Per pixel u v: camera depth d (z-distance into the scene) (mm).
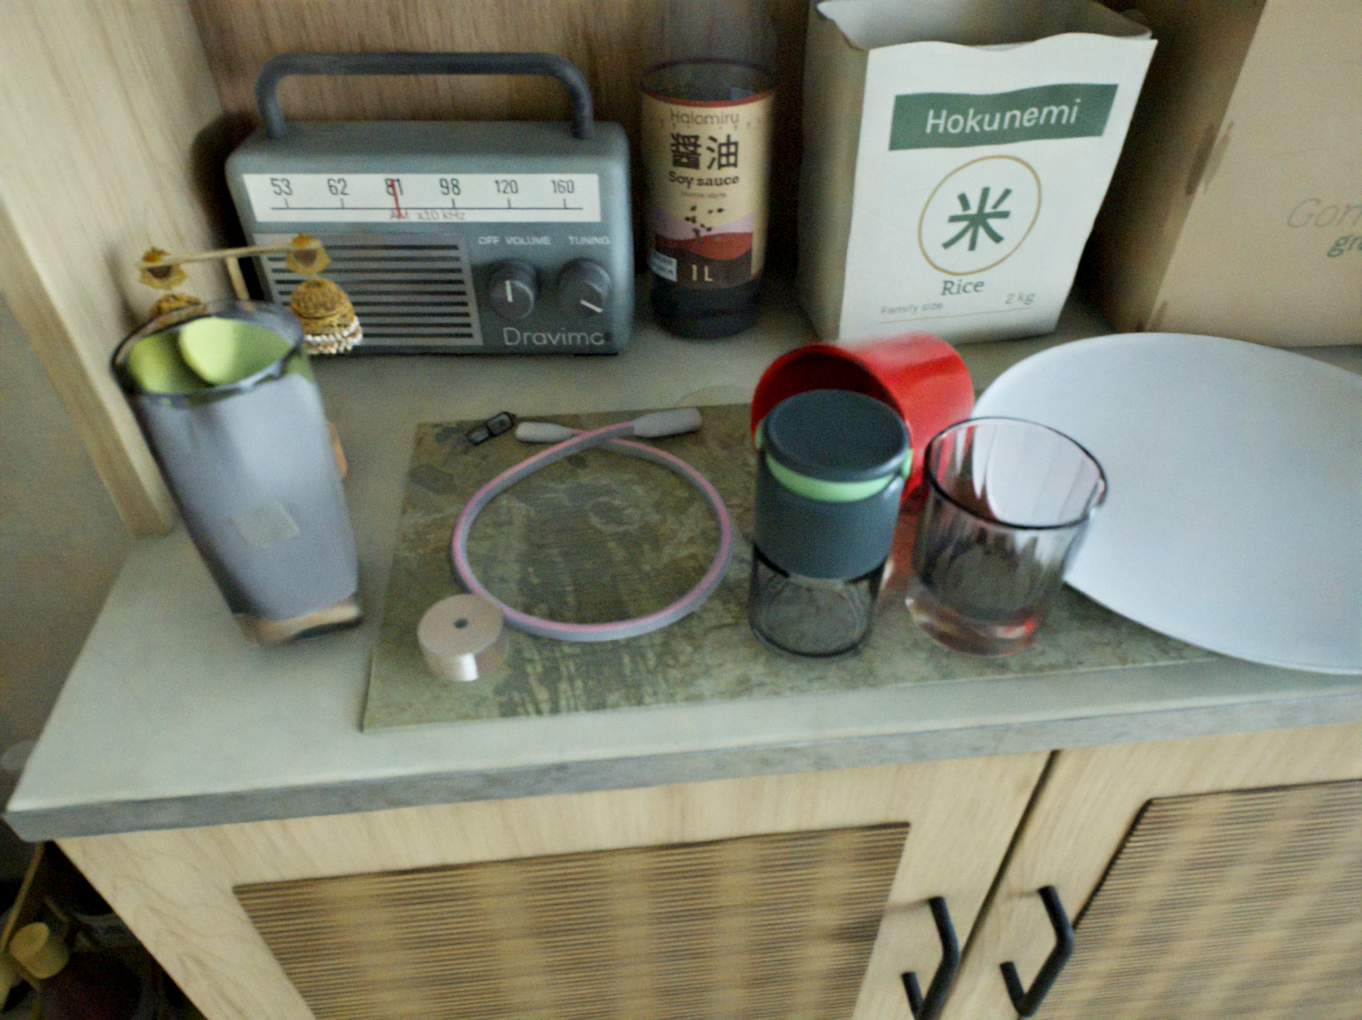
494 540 489
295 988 523
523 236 556
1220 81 520
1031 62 508
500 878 461
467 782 393
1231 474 512
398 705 411
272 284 576
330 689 419
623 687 418
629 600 457
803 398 388
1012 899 541
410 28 585
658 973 551
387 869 450
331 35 583
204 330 365
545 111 626
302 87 601
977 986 622
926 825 474
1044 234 582
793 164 666
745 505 509
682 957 540
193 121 559
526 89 615
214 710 411
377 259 564
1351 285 598
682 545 486
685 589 463
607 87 619
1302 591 445
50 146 407
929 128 522
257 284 646
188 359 350
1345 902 585
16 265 391
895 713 409
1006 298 611
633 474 529
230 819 393
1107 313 653
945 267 587
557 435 540
